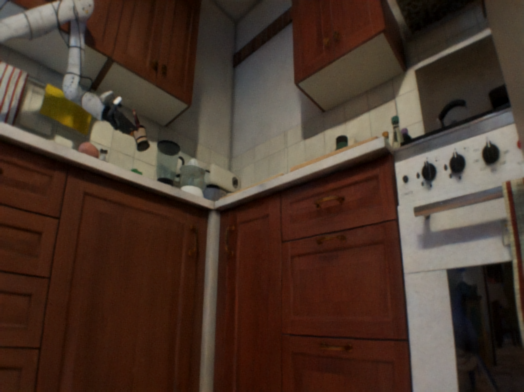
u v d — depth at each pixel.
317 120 1.854
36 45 1.354
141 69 1.570
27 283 0.850
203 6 2.502
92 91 1.657
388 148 0.889
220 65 2.542
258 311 1.148
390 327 0.790
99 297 1.007
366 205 0.923
